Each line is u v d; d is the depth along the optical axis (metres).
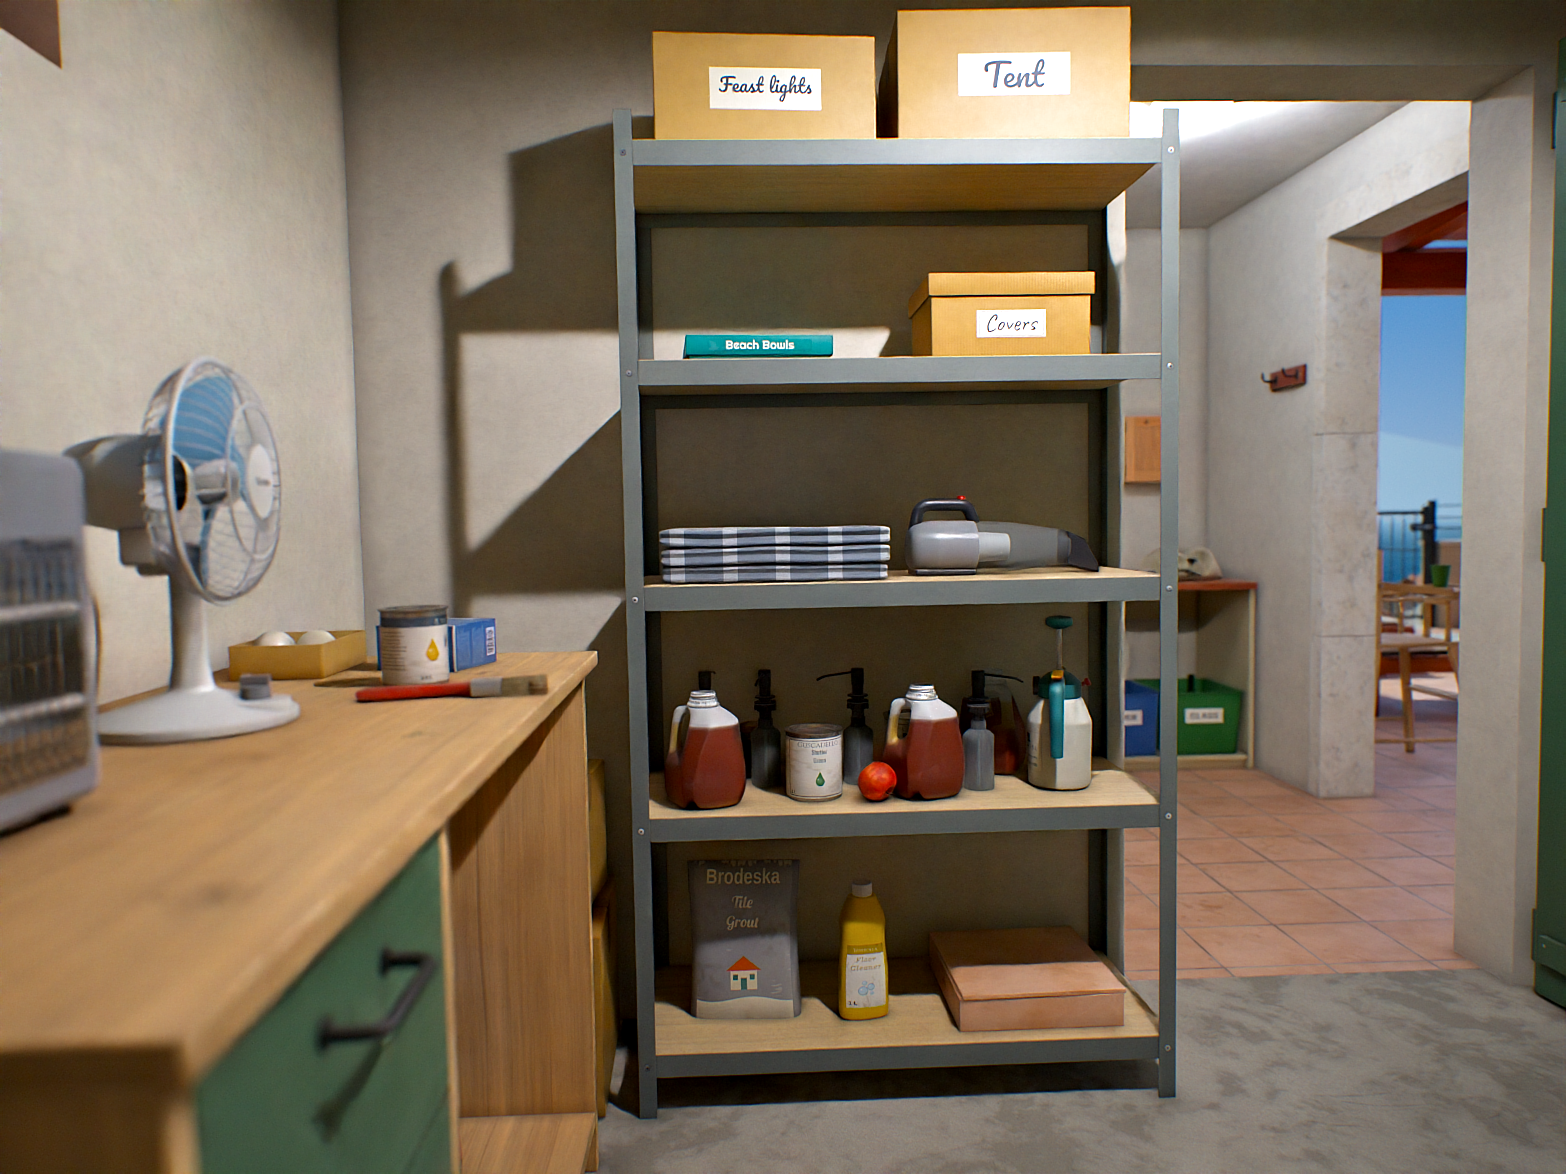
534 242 2.234
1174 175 1.883
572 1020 1.772
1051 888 2.364
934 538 2.027
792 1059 1.953
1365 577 3.988
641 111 2.227
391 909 0.772
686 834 1.920
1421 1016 2.284
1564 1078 2.026
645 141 1.844
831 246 2.260
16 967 0.520
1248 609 4.481
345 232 2.203
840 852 2.339
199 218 1.597
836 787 2.018
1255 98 2.457
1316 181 3.970
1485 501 2.475
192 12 1.589
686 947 2.338
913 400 2.282
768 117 1.897
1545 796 2.321
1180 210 4.581
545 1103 1.779
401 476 2.252
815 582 1.910
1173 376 1.904
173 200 1.524
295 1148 0.600
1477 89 2.429
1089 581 1.922
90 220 1.325
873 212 2.255
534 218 2.231
